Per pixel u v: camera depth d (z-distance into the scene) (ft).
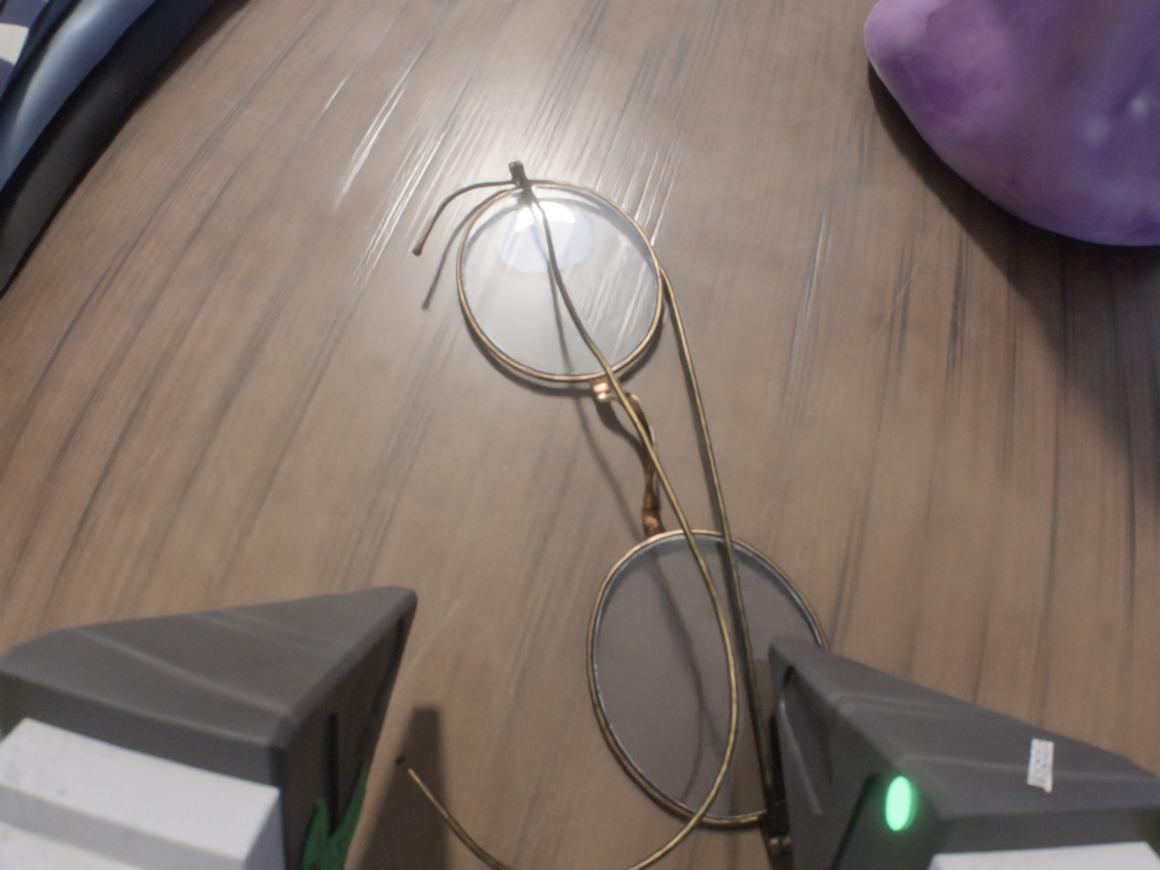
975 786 0.199
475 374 0.492
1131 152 0.454
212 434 0.477
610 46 0.624
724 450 0.468
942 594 0.429
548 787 0.390
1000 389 0.484
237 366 0.497
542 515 0.453
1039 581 0.430
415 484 0.462
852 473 0.461
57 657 0.192
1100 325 0.506
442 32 0.637
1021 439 0.469
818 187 0.555
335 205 0.553
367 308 0.514
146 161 0.584
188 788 0.176
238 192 0.563
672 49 0.622
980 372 0.490
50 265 0.542
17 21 0.520
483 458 0.468
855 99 0.598
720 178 0.558
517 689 0.412
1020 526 0.445
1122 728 0.389
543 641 0.423
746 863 0.372
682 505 0.454
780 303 0.512
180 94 0.619
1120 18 0.379
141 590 0.434
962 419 0.475
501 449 0.470
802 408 0.480
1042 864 0.184
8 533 0.448
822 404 0.481
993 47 0.472
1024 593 0.427
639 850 0.376
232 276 0.529
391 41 0.634
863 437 0.471
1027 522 0.446
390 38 0.636
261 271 0.530
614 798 0.388
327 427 0.478
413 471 0.465
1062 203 0.481
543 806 0.386
